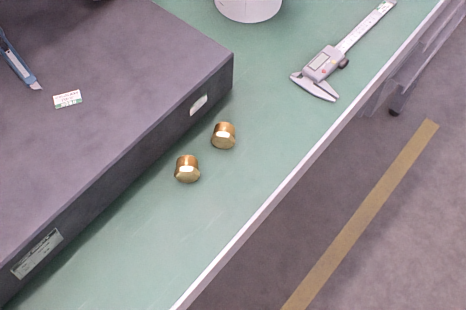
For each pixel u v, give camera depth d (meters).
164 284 0.555
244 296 1.349
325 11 0.778
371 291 1.363
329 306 1.340
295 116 0.675
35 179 0.526
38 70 0.600
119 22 0.643
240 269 1.387
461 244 1.438
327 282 1.374
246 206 0.606
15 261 0.494
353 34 0.747
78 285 0.552
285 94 0.693
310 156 0.644
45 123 0.562
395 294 1.360
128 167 0.572
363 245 1.431
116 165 0.547
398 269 1.396
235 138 0.655
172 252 0.574
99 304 0.542
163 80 0.597
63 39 0.627
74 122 0.563
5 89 0.585
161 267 0.565
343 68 0.720
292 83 0.704
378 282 1.376
